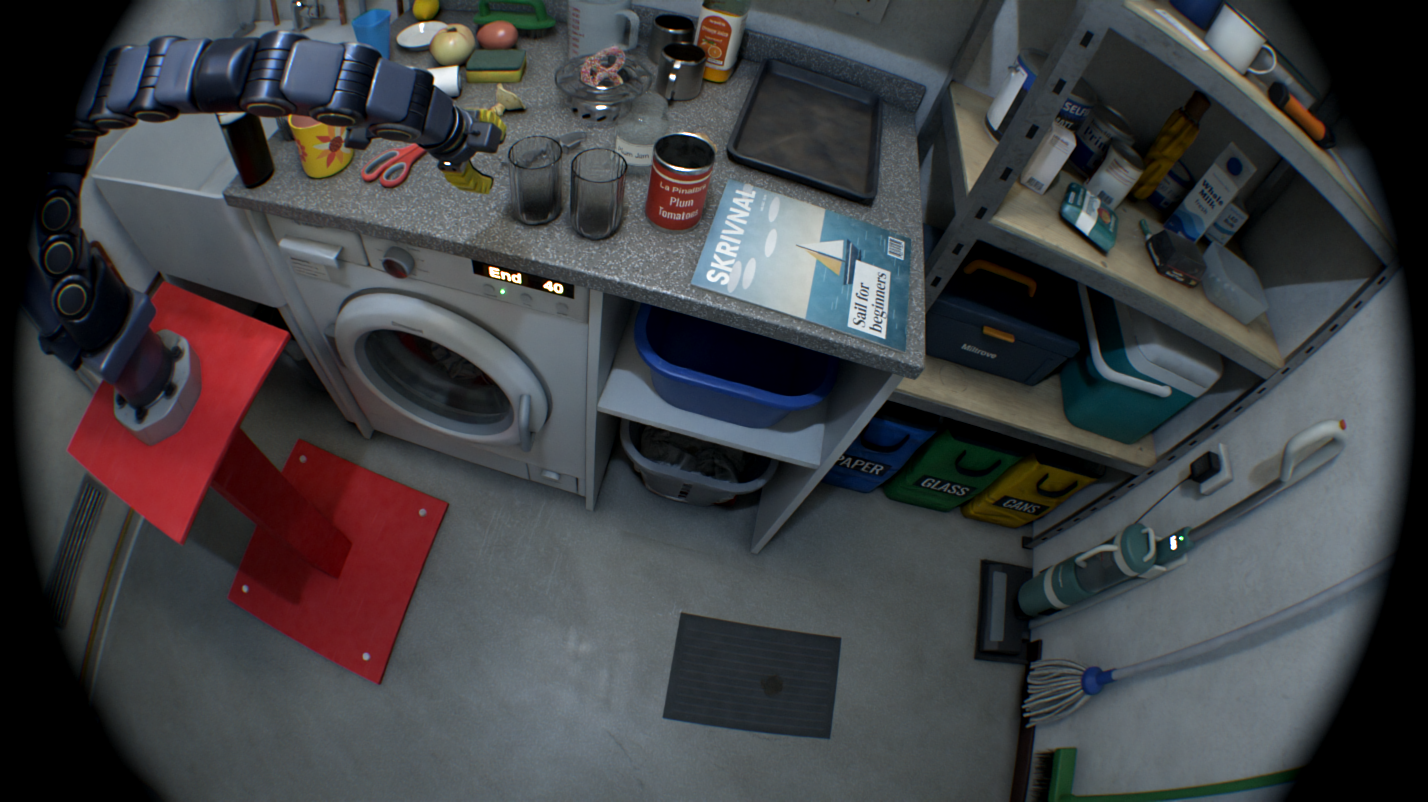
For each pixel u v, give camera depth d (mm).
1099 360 1036
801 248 819
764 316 755
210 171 1146
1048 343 1107
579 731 1248
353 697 1163
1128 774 936
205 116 1052
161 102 264
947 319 1113
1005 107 860
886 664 1445
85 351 464
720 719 1314
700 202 767
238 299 1496
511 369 1010
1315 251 772
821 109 1014
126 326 498
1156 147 837
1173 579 1055
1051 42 881
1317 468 715
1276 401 862
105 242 869
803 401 970
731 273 774
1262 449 881
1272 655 694
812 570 1544
